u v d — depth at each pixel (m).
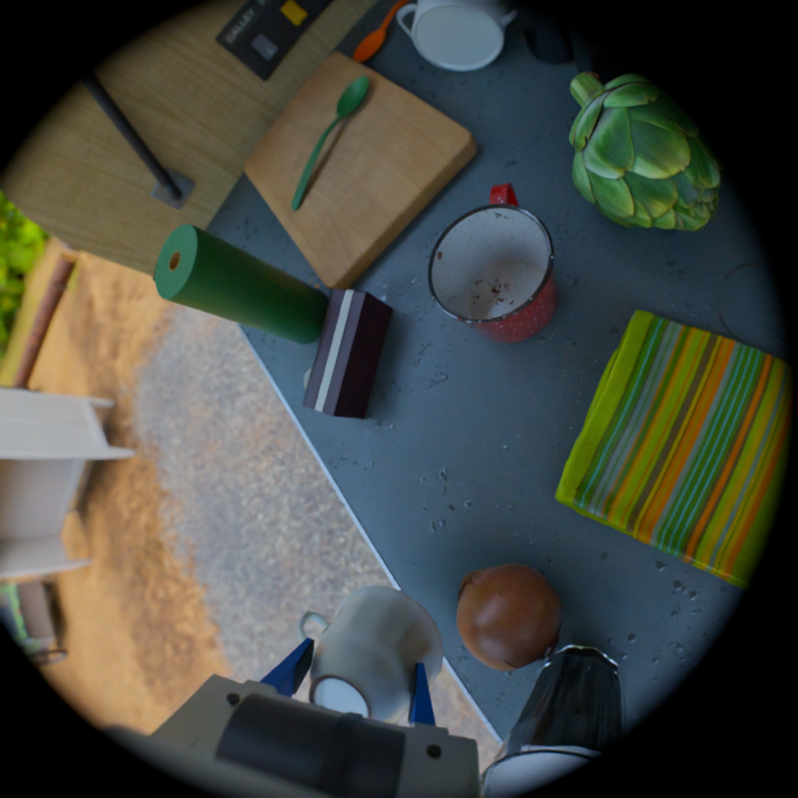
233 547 1.794
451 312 0.258
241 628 1.713
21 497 2.283
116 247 0.532
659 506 0.231
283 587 1.592
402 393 0.364
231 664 1.731
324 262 0.409
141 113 0.420
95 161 0.431
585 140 0.224
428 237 0.366
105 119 0.400
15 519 2.330
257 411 1.797
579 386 0.280
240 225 0.541
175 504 2.106
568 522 0.274
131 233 0.531
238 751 0.106
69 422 2.251
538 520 0.286
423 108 0.360
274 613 1.606
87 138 0.404
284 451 1.671
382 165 0.380
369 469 0.375
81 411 2.410
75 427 2.256
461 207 0.350
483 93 0.348
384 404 0.373
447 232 0.267
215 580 1.848
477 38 0.313
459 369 0.335
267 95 0.490
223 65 0.429
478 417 0.321
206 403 2.032
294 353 0.450
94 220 0.485
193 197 0.545
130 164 0.460
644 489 0.237
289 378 0.450
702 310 0.237
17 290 4.081
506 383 0.311
